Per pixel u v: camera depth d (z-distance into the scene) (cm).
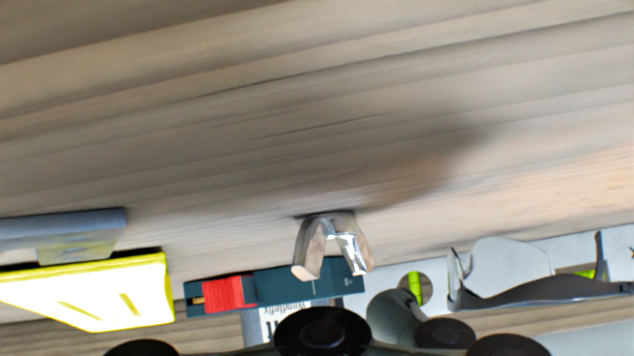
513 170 17.8
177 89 8.1
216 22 7.1
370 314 19.9
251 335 55.8
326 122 10.2
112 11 7.3
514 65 8.7
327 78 8.7
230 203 16.2
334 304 72.4
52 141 9.4
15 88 7.5
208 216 17.7
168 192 13.7
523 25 7.6
